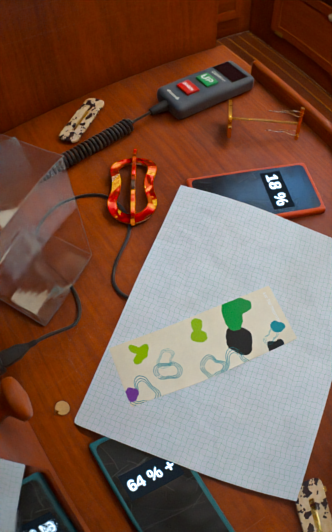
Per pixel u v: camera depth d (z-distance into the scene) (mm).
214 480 359
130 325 429
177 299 439
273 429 379
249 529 335
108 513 344
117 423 377
